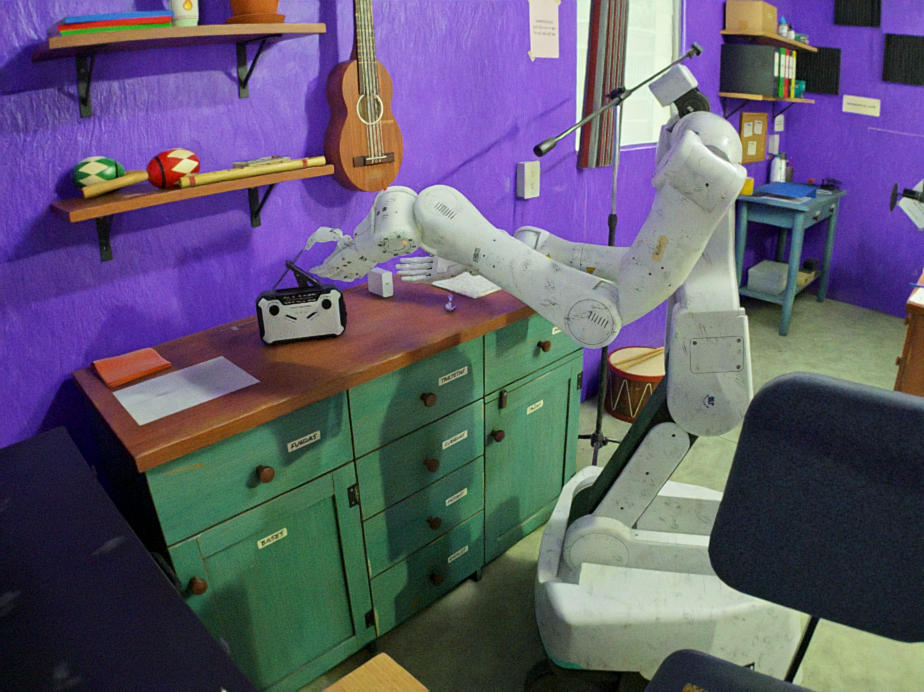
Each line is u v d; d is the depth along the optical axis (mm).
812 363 3012
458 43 1743
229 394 1112
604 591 1198
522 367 1596
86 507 877
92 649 625
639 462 1215
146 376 1185
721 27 2864
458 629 1581
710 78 2886
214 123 1319
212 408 1063
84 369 1218
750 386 1069
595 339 948
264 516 1145
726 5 2801
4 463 977
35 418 1188
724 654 1136
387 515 1383
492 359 1502
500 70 1887
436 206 1005
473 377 1470
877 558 737
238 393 1115
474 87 1831
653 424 1190
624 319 932
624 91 1751
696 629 1125
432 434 1420
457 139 1839
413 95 1683
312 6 1399
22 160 1051
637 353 2665
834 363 3002
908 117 3216
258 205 1446
